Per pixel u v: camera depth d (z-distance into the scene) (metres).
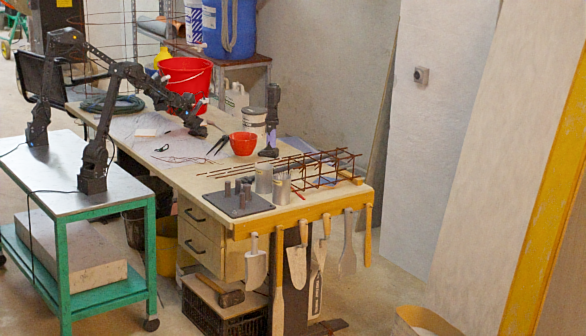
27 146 3.666
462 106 3.495
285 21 5.369
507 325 3.108
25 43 8.875
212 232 3.070
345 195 3.130
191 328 3.438
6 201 4.689
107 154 3.160
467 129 3.492
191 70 3.957
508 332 3.104
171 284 3.797
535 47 3.016
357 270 3.995
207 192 3.106
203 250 3.152
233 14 5.283
